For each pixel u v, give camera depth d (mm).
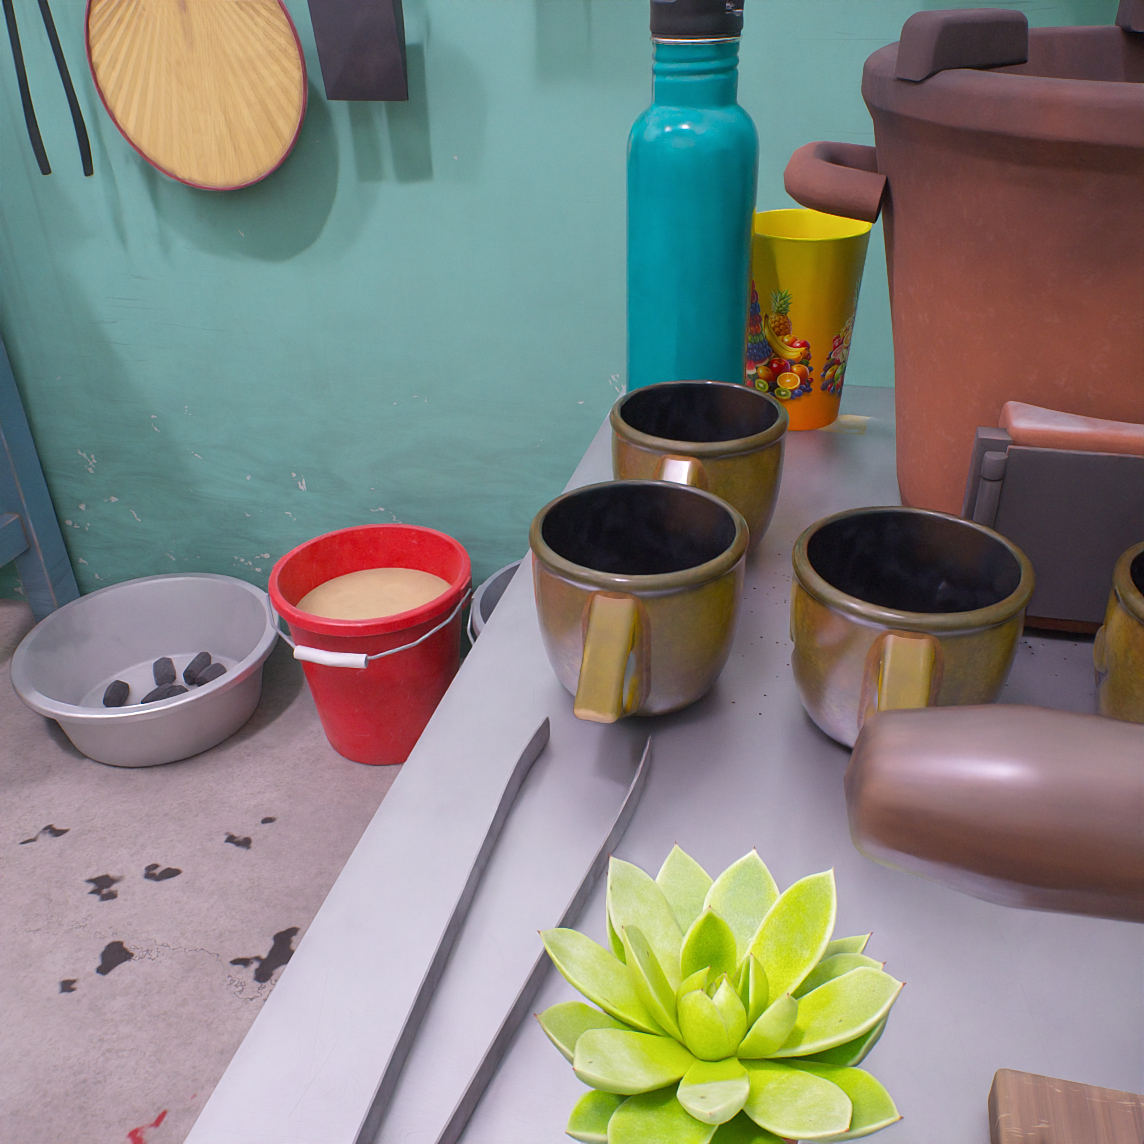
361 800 1223
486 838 385
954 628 379
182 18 1062
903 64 449
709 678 447
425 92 1095
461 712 466
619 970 264
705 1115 215
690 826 404
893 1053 321
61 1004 998
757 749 440
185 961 1036
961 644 384
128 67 1103
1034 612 492
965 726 130
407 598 1268
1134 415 453
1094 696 429
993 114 414
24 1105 912
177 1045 958
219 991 1006
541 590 437
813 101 1012
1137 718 397
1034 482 462
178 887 1117
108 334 1335
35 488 1437
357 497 1366
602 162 1087
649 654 423
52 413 1418
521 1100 311
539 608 446
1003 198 433
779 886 378
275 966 1027
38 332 1359
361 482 1353
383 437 1312
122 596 1424
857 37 977
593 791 421
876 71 478
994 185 433
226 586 1428
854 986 244
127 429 1401
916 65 440
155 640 1457
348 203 1174
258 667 1278
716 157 563
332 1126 305
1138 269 415
